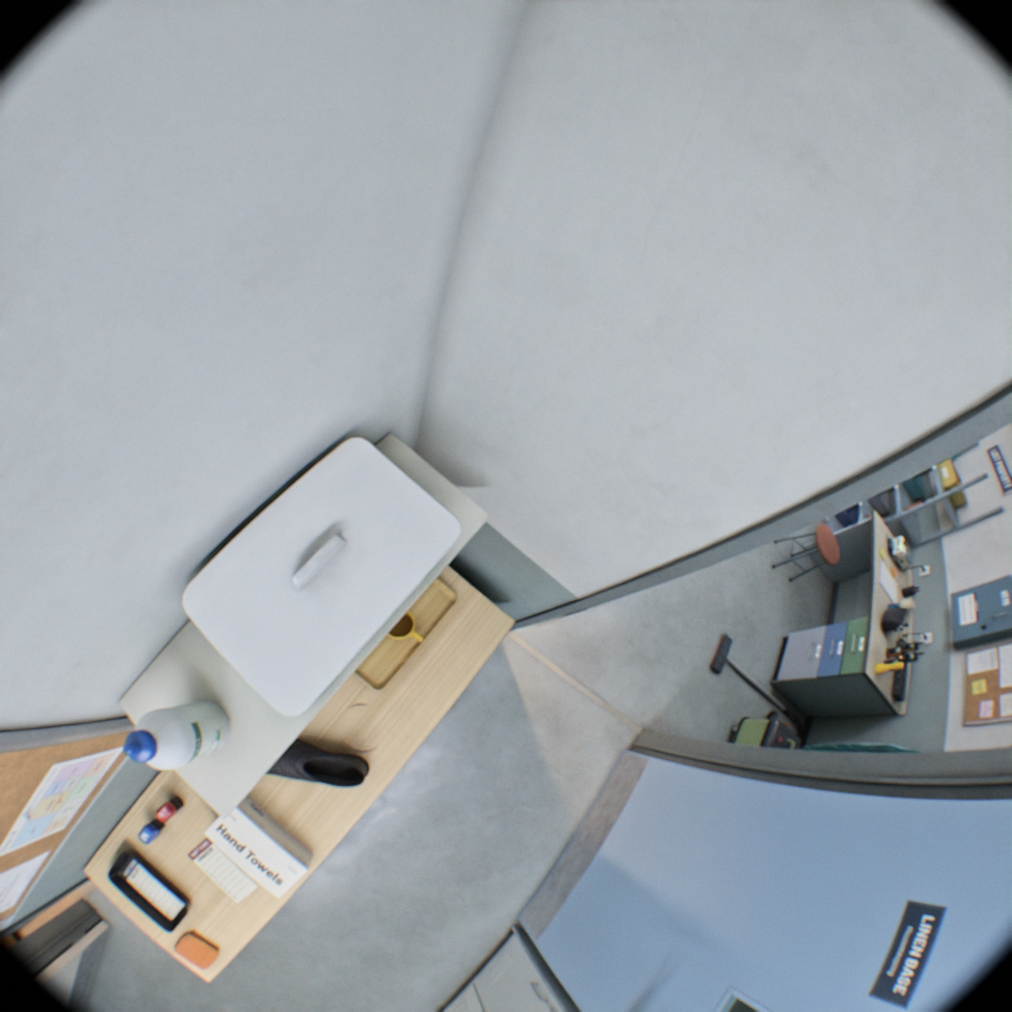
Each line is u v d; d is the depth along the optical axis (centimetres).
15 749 15.0
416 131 20.8
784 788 86.0
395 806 135.6
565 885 123.4
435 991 95.6
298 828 63.2
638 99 18.1
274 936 89.7
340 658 36.4
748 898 65.0
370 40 12.0
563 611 89.3
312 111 14.0
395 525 44.0
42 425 12.6
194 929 41.0
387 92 16.2
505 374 48.4
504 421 55.3
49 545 16.5
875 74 7.9
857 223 15.8
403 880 121.0
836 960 32.2
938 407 19.1
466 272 39.8
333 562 40.1
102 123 6.0
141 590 29.3
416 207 28.2
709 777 116.2
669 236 25.3
